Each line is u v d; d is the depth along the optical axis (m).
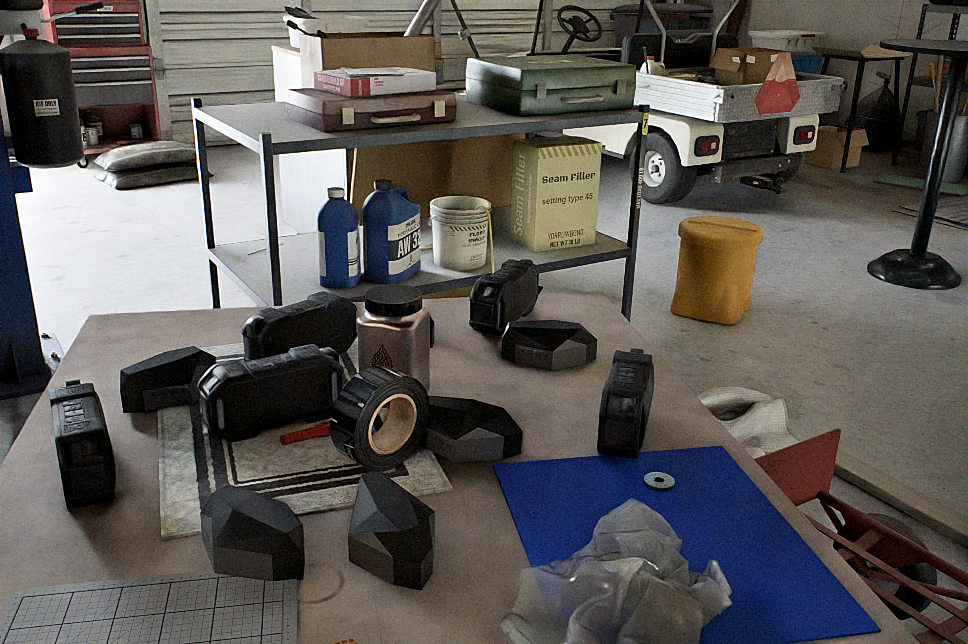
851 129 6.749
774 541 1.068
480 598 0.965
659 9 7.994
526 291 1.693
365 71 2.525
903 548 1.985
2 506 1.103
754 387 3.300
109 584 0.968
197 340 1.591
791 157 5.789
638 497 1.149
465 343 1.607
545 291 4.210
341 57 2.721
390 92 2.490
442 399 1.253
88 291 4.067
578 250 2.967
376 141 2.380
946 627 1.769
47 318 3.757
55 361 3.319
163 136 6.944
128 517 1.088
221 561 0.981
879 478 2.656
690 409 1.388
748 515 1.117
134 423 1.305
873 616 0.953
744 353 3.588
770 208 5.768
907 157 7.092
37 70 2.791
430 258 2.850
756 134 5.811
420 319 1.324
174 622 0.916
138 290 4.094
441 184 3.419
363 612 0.940
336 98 2.404
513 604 0.957
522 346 1.514
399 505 1.013
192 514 1.090
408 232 2.604
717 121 5.230
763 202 5.911
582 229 2.994
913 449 2.899
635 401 1.197
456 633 0.914
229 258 2.802
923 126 6.667
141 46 6.329
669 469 1.215
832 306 4.114
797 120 5.847
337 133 2.379
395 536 0.973
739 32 9.158
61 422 1.106
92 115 6.535
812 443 2.080
